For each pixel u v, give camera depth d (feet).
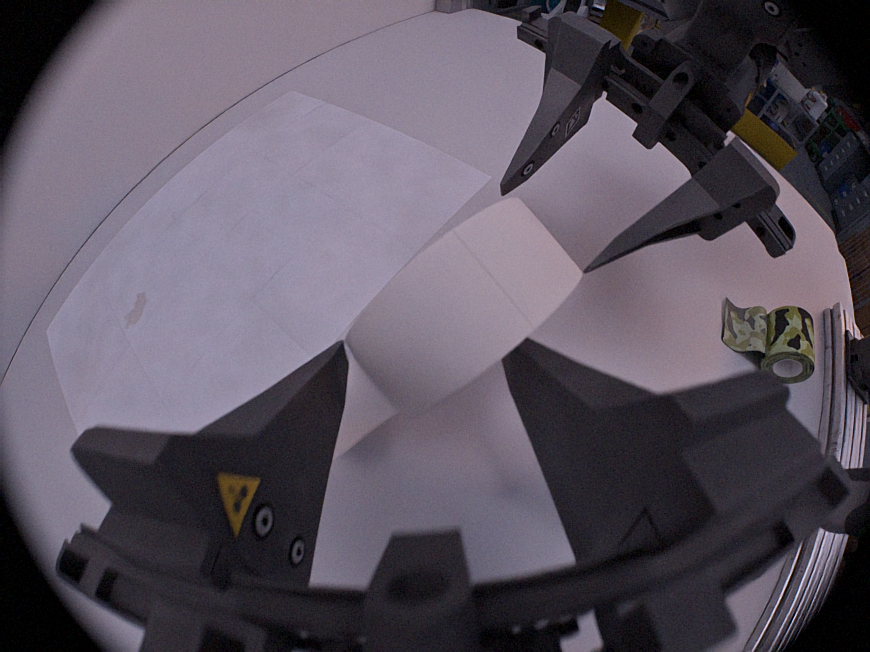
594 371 0.239
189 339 0.671
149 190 0.869
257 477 0.178
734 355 0.724
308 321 0.706
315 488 0.255
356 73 1.139
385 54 1.223
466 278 0.264
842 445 0.519
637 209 0.898
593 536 0.195
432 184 0.876
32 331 0.626
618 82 0.374
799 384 0.695
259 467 0.183
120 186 0.819
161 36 0.590
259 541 0.166
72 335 0.641
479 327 0.263
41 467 0.464
